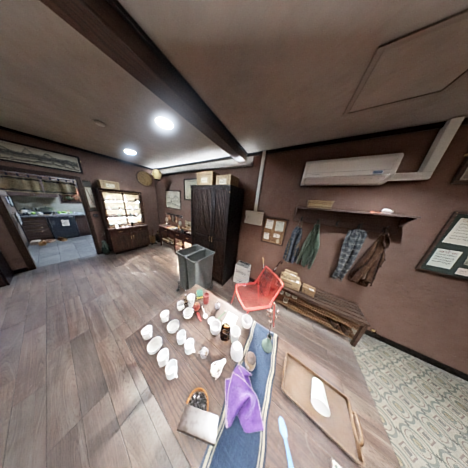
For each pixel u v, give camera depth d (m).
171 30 0.621
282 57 0.693
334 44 0.620
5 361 1.121
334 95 0.892
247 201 2.264
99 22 0.530
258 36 0.615
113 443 0.798
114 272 2.501
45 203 3.770
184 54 0.720
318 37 0.600
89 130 1.736
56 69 0.880
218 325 0.926
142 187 3.706
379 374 1.261
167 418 0.535
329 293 1.822
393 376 1.255
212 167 2.423
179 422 0.484
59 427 0.835
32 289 1.921
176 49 0.699
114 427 0.852
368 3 0.491
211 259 1.994
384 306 1.511
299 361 0.757
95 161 2.763
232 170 2.304
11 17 0.625
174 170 3.284
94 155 2.730
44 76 0.945
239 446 0.487
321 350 1.431
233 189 1.860
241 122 1.279
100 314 1.624
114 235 3.065
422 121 1.059
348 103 0.947
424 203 1.192
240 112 1.140
